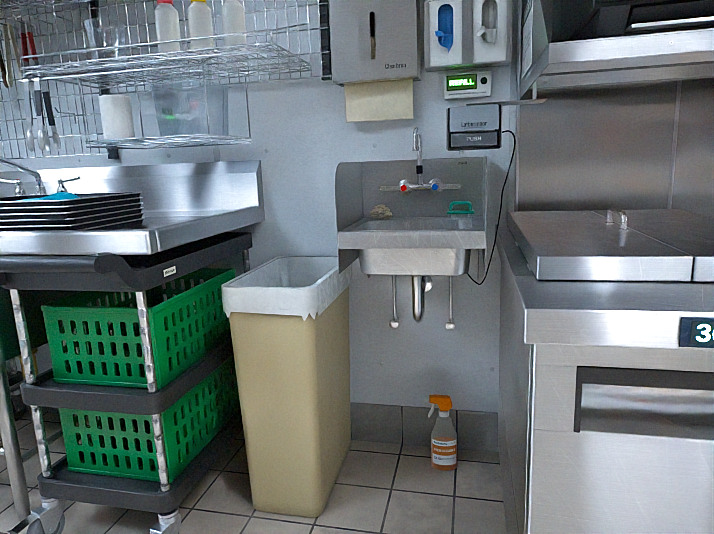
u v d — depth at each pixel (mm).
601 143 1593
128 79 1836
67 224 1356
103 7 1843
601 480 801
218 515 1583
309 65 1701
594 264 843
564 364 778
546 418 802
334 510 1584
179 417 1484
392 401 1936
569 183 1638
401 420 1933
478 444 1879
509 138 1652
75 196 1529
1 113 2078
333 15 1592
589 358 768
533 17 1264
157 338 1371
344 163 1526
